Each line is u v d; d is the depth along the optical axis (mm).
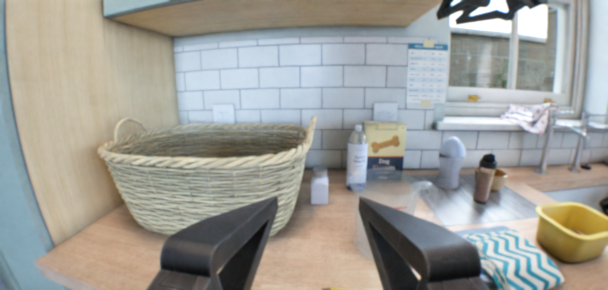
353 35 734
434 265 59
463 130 761
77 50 416
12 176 297
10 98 281
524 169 737
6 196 315
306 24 705
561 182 603
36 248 336
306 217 525
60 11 359
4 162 293
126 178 387
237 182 372
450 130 765
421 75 733
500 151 760
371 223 112
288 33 752
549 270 263
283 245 426
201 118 839
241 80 794
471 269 58
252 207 111
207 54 784
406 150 796
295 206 576
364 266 365
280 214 440
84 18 421
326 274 351
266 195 396
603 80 675
